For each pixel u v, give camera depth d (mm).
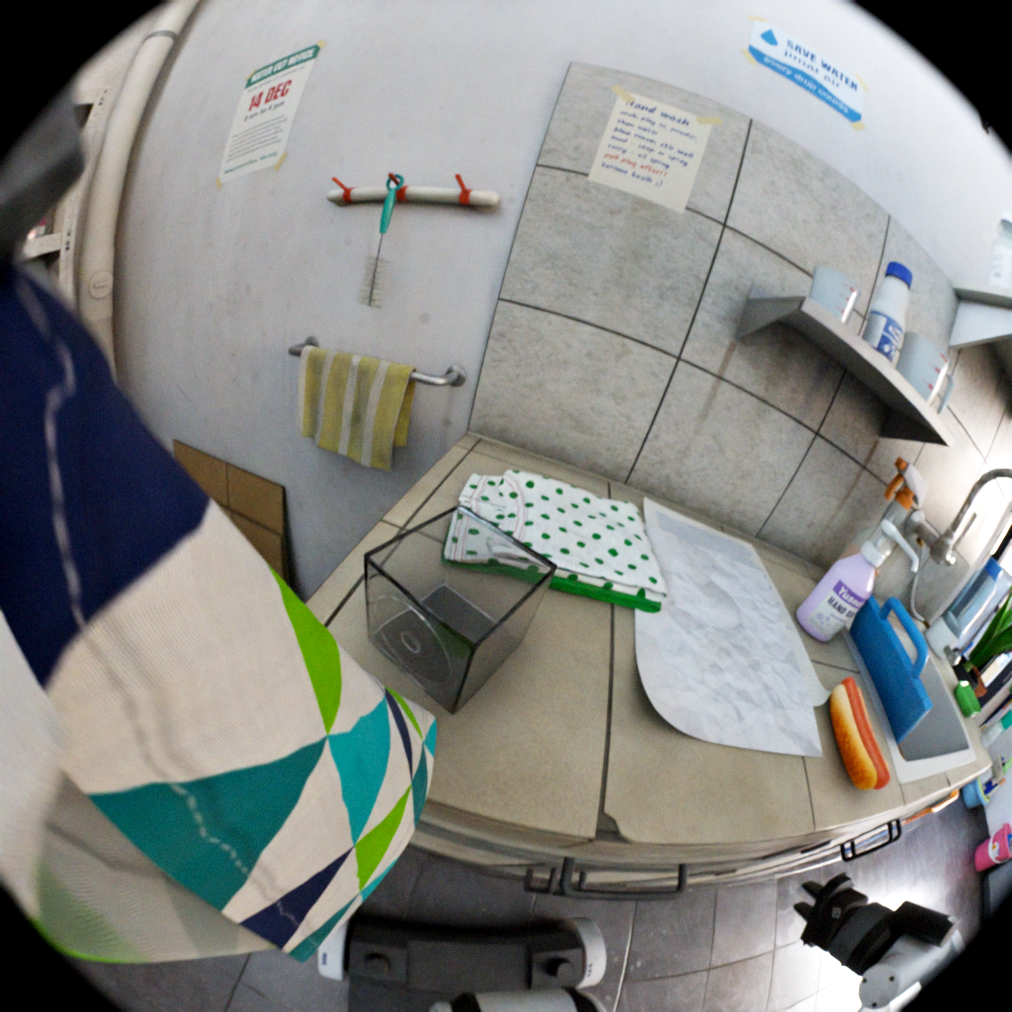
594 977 296
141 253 407
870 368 244
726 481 465
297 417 492
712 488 476
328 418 481
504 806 150
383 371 430
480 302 422
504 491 381
